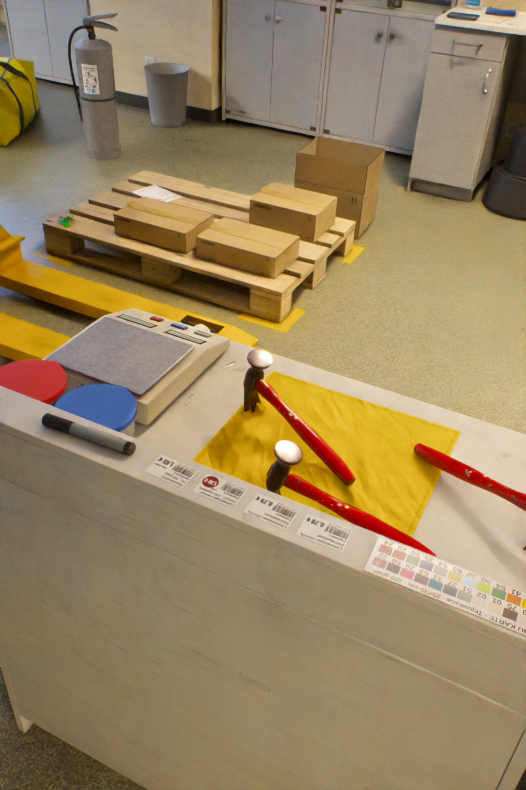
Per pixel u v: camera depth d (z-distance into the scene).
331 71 4.517
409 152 4.558
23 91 4.589
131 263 3.279
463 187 3.996
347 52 4.415
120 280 3.195
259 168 4.358
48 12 5.219
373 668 0.892
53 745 1.567
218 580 0.944
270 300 2.928
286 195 3.332
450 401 2.601
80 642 1.229
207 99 4.931
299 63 4.582
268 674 1.010
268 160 4.473
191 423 1.183
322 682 0.959
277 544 0.852
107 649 1.197
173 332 1.315
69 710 1.407
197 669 1.095
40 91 5.382
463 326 3.015
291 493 1.065
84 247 3.431
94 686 1.297
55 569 1.133
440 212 3.950
